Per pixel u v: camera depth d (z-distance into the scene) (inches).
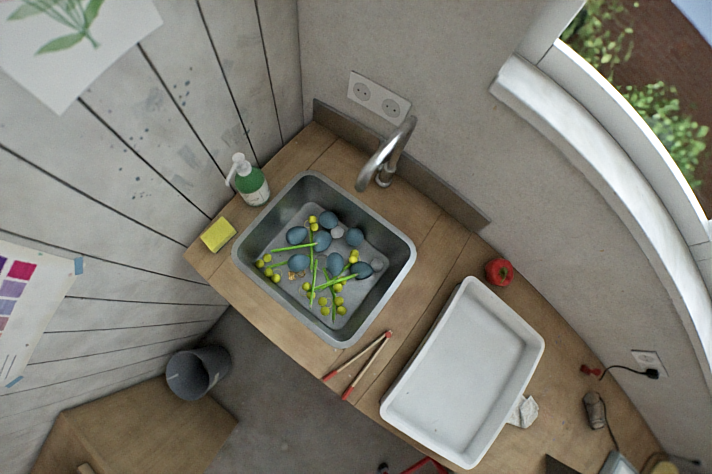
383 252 30.67
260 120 23.51
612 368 19.15
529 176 14.84
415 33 12.34
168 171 18.10
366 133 24.24
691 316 6.74
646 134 7.80
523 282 23.37
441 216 25.30
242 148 24.43
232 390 52.99
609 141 10.06
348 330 25.64
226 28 12.76
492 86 11.19
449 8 9.50
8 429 12.17
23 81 5.57
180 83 13.44
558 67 10.20
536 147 12.70
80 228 13.55
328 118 26.20
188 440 34.56
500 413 18.50
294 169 26.75
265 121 24.29
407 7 11.00
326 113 25.63
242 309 23.21
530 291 23.09
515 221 19.32
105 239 16.26
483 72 11.56
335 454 48.96
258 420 51.22
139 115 12.61
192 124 16.92
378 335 22.50
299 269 28.72
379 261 29.40
